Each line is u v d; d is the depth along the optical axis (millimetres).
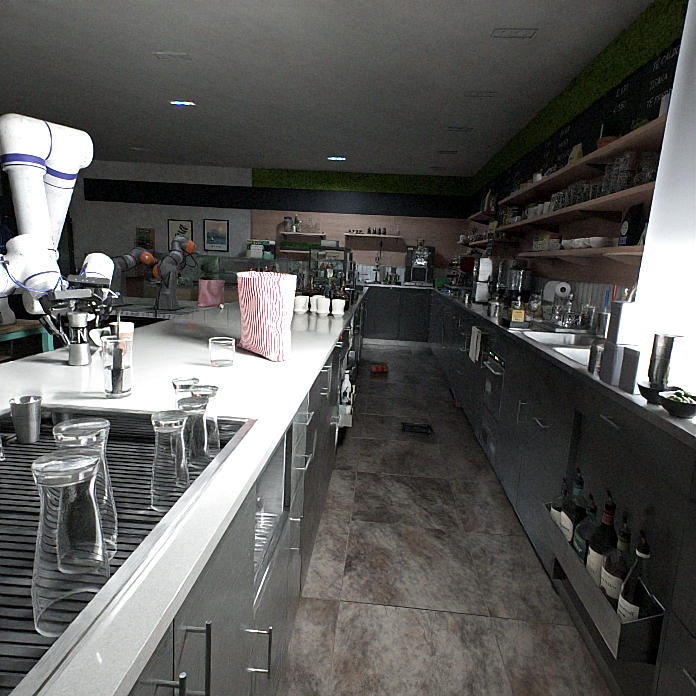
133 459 974
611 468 1624
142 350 1771
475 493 2917
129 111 5158
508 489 2701
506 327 2917
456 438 3817
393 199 7968
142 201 8292
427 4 2714
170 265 4684
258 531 1332
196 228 8327
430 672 1640
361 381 5443
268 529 1347
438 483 3021
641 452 1398
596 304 3078
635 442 1432
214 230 8301
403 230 8048
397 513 2637
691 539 1169
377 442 3644
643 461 1385
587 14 2756
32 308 1665
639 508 1447
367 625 1828
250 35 3206
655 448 1331
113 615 497
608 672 1631
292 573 1570
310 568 2138
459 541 2406
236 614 910
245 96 4431
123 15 3054
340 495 2802
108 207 8380
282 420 1097
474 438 3839
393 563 2203
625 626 1299
